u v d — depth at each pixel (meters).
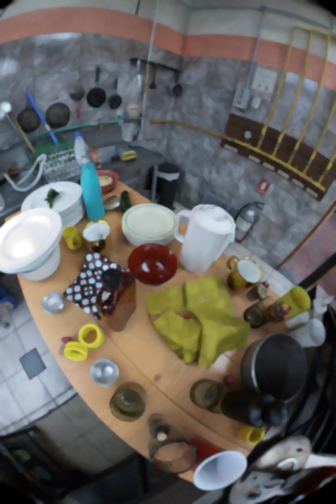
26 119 0.662
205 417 0.241
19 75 0.425
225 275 0.516
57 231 0.354
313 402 0.362
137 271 0.460
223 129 1.372
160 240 0.518
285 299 0.360
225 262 0.554
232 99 1.123
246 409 0.180
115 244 0.542
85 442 0.512
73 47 0.509
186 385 0.293
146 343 0.351
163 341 0.360
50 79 0.611
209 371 0.319
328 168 0.830
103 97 0.969
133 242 0.537
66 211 0.493
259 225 1.655
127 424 0.217
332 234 2.727
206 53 0.923
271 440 0.193
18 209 0.618
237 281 0.431
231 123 1.272
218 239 0.388
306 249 2.133
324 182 0.952
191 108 1.445
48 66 0.520
